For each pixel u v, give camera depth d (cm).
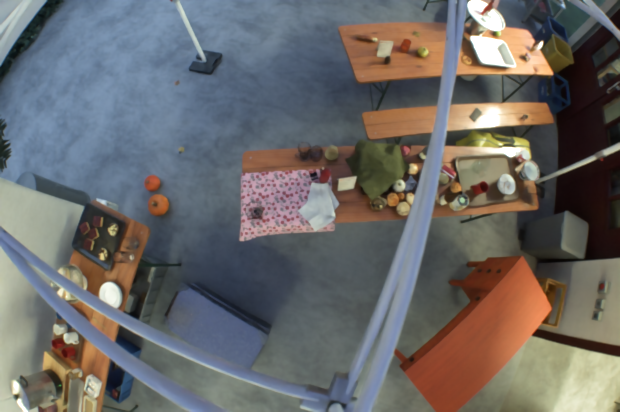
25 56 300.1
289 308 233.4
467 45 203.0
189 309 198.6
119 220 167.1
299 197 173.8
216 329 196.1
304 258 242.2
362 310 233.6
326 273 239.8
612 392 199.0
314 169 177.5
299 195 174.0
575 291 177.2
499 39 207.2
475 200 174.7
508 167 180.1
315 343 227.5
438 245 245.4
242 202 172.4
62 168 256.6
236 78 277.6
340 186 169.6
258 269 239.7
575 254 182.9
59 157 259.4
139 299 230.1
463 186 176.5
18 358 126.3
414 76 193.6
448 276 239.7
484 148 182.9
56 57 293.7
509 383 216.2
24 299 136.9
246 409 213.3
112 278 161.3
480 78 284.7
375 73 193.2
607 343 119.5
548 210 253.5
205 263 239.8
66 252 179.6
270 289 236.4
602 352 120.3
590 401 200.9
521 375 217.4
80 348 148.1
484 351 156.8
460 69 196.8
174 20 297.9
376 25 203.7
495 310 162.5
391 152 167.6
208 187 253.6
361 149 169.9
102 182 253.6
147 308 217.9
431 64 196.6
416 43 200.8
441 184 176.8
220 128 265.6
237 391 216.9
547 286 202.1
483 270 200.7
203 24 295.1
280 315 232.1
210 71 275.3
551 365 217.8
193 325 196.1
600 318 135.6
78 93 277.8
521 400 210.9
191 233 244.9
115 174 255.5
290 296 235.5
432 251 244.2
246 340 194.9
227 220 247.8
